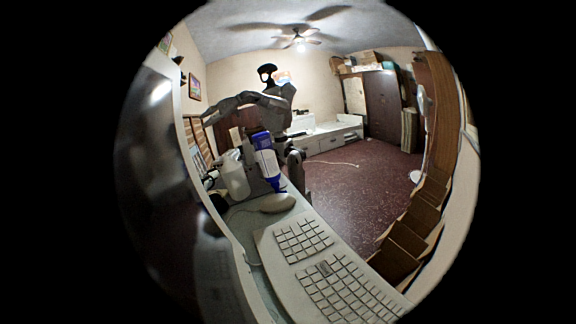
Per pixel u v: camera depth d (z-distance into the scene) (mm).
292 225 279
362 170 1825
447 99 283
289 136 2330
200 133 1443
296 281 157
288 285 150
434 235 264
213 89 2109
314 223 274
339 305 92
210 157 1695
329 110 3438
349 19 839
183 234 54
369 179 1599
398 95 1761
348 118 3175
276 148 897
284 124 813
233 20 647
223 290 52
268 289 153
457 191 218
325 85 3133
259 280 173
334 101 3405
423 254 240
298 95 2970
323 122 3488
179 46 346
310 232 253
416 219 530
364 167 1886
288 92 629
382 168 1751
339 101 3467
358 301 87
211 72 1900
